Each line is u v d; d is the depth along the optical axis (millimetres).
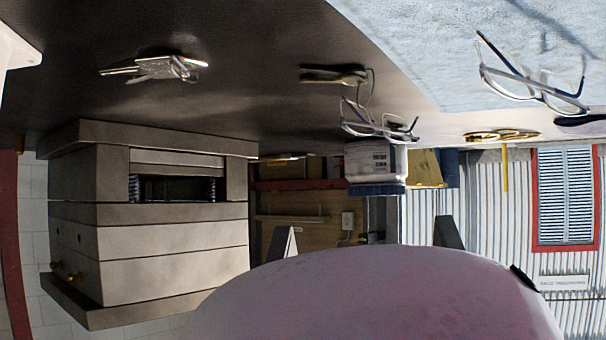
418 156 4387
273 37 197
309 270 54
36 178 1787
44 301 1743
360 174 573
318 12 168
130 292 391
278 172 2933
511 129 459
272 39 200
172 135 458
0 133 386
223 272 515
